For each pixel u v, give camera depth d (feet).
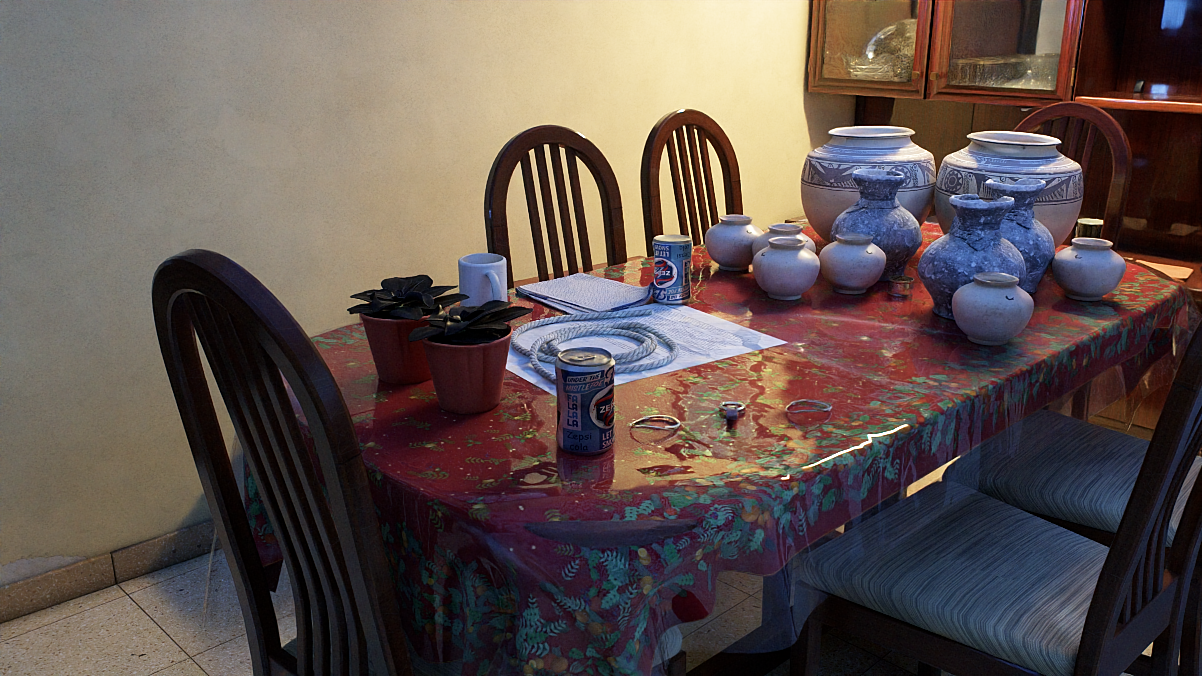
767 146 11.622
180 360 3.644
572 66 9.511
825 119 12.212
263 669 4.228
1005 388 4.731
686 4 10.283
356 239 8.442
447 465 3.850
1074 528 5.669
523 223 9.558
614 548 3.379
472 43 8.741
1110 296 6.075
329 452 3.109
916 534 5.246
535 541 3.378
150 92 7.116
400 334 4.550
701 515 3.460
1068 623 4.499
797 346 5.188
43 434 7.171
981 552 5.063
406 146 8.550
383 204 8.533
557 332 5.324
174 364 3.655
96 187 7.027
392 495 3.738
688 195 7.718
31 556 7.309
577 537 3.373
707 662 6.180
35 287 6.918
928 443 4.304
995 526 5.321
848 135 6.867
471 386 4.269
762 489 3.608
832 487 3.831
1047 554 5.045
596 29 9.597
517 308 4.413
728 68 10.902
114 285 7.256
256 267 7.925
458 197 9.011
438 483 3.695
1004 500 5.846
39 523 7.293
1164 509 4.442
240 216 7.747
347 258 8.428
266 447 3.556
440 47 8.545
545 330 5.450
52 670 6.732
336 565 3.601
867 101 12.420
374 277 8.638
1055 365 5.076
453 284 9.192
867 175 6.269
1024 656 4.390
